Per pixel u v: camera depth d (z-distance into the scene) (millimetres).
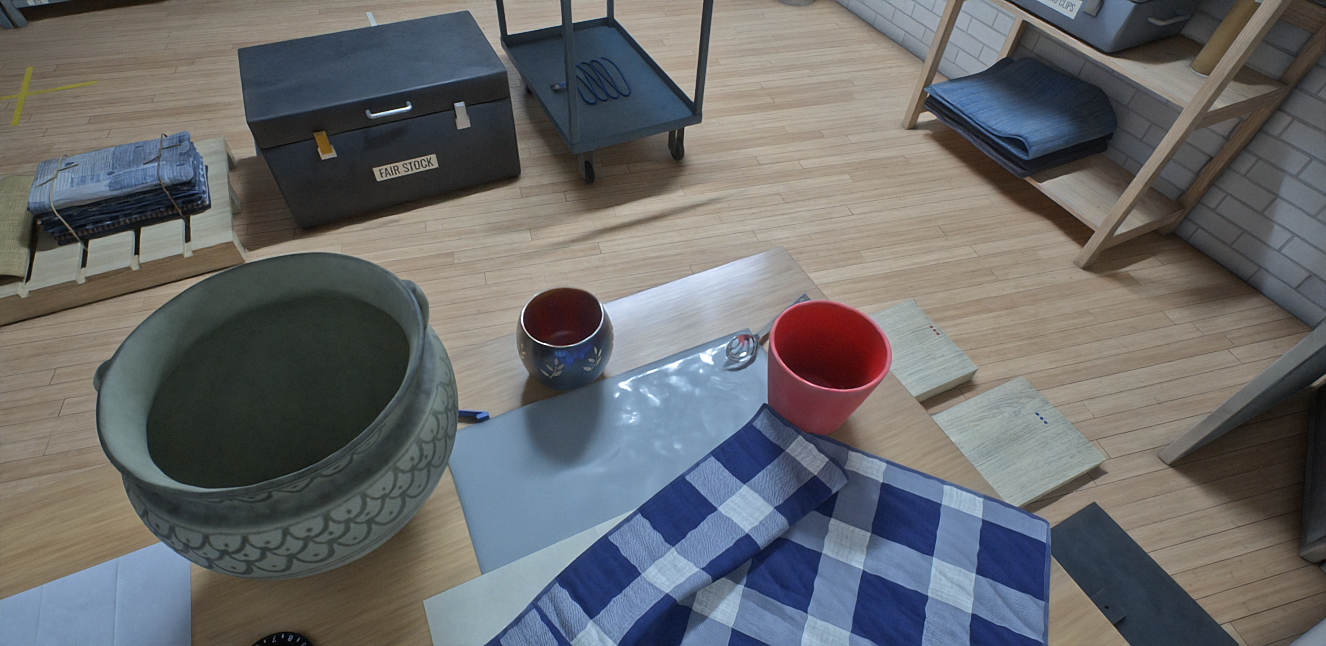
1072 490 1586
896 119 2648
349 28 3030
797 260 2090
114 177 1900
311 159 1949
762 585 526
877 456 607
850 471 596
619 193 2288
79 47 2850
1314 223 1876
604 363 621
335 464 383
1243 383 1814
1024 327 1929
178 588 515
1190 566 1471
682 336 698
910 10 2949
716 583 527
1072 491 1585
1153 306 1999
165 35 2940
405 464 416
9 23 2925
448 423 456
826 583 529
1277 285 2003
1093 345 1890
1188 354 1877
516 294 1961
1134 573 1451
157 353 433
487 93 2044
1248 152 1967
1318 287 1913
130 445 384
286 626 499
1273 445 1685
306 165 1955
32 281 1817
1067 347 1883
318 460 569
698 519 561
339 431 576
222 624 499
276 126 1839
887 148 2512
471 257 2059
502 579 526
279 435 552
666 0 3316
